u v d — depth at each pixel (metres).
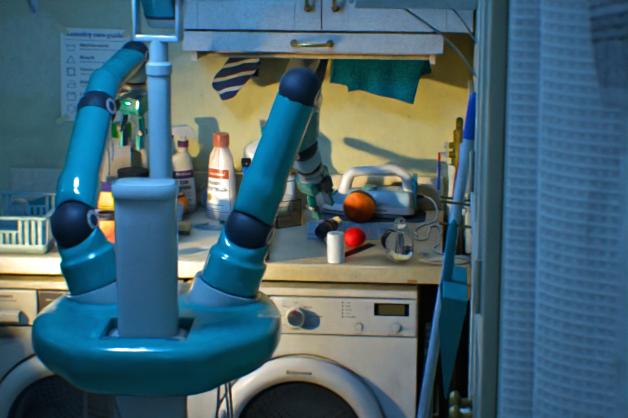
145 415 3.289
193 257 3.993
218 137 4.344
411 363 3.990
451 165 4.306
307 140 3.567
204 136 4.542
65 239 3.450
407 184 4.399
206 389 3.221
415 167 4.509
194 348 3.194
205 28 4.147
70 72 4.530
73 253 3.452
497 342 1.832
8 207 4.337
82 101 3.661
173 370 3.182
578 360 1.056
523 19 1.109
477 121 2.491
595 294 1.040
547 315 1.068
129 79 3.827
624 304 1.028
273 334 3.342
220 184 4.365
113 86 3.714
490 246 1.806
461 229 4.347
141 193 3.191
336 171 4.532
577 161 1.028
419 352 4.354
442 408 4.668
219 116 4.525
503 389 1.179
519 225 1.143
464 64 4.429
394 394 4.013
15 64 4.542
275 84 4.489
